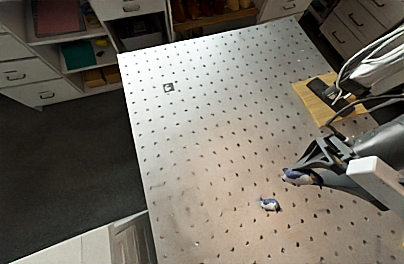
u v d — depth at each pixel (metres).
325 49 1.968
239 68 0.734
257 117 0.648
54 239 1.210
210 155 0.587
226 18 1.319
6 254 1.180
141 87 0.682
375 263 0.490
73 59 1.314
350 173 0.189
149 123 0.624
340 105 0.652
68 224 1.244
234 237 0.497
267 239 0.498
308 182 0.308
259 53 0.770
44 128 1.509
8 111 1.557
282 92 0.694
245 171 0.570
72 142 1.469
